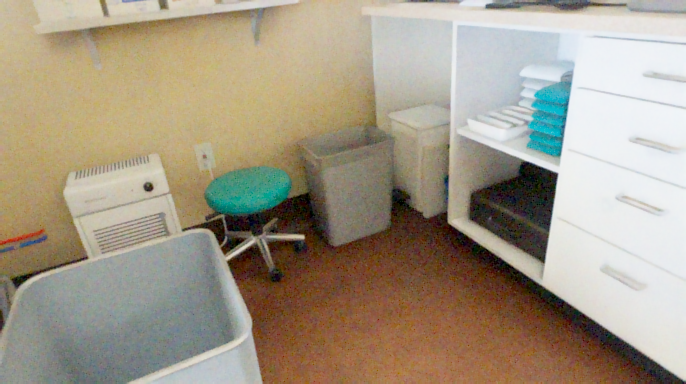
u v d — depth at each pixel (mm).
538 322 1354
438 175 1905
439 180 1918
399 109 2063
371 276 1631
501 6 1212
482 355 1259
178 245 888
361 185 1750
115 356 912
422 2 1702
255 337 1401
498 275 1572
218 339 1011
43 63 1445
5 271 1626
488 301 1457
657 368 1129
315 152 1859
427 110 2019
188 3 1436
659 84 883
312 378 1238
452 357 1262
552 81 1469
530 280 1470
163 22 1556
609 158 1024
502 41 1497
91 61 1503
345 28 1867
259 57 1751
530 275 1392
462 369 1221
